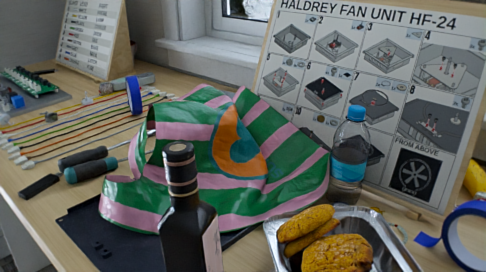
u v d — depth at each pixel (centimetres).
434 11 58.7
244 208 60.9
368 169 65.5
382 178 63.9
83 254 54.5
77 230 59.1
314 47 73.2
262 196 65.6
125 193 57.8
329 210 46.8
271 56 79.8
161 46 128.5
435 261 51.0
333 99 70.3
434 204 58.2
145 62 146.1
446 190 57.1
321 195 60.4
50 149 84.4
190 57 124.6
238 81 112.5
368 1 66.2
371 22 65.7
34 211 63.9
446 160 57.2
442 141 57.7
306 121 74.0
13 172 75.8
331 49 70.8
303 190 63.7
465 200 62.8
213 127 63.2
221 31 127.2
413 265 44.8
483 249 52.3
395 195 62.3
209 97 70.6
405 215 60.2
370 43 65.8
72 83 126.7
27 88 116.0
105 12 125.5
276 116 77.5
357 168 58.9
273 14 79.8
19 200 66.9
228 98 70.6
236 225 57.8
